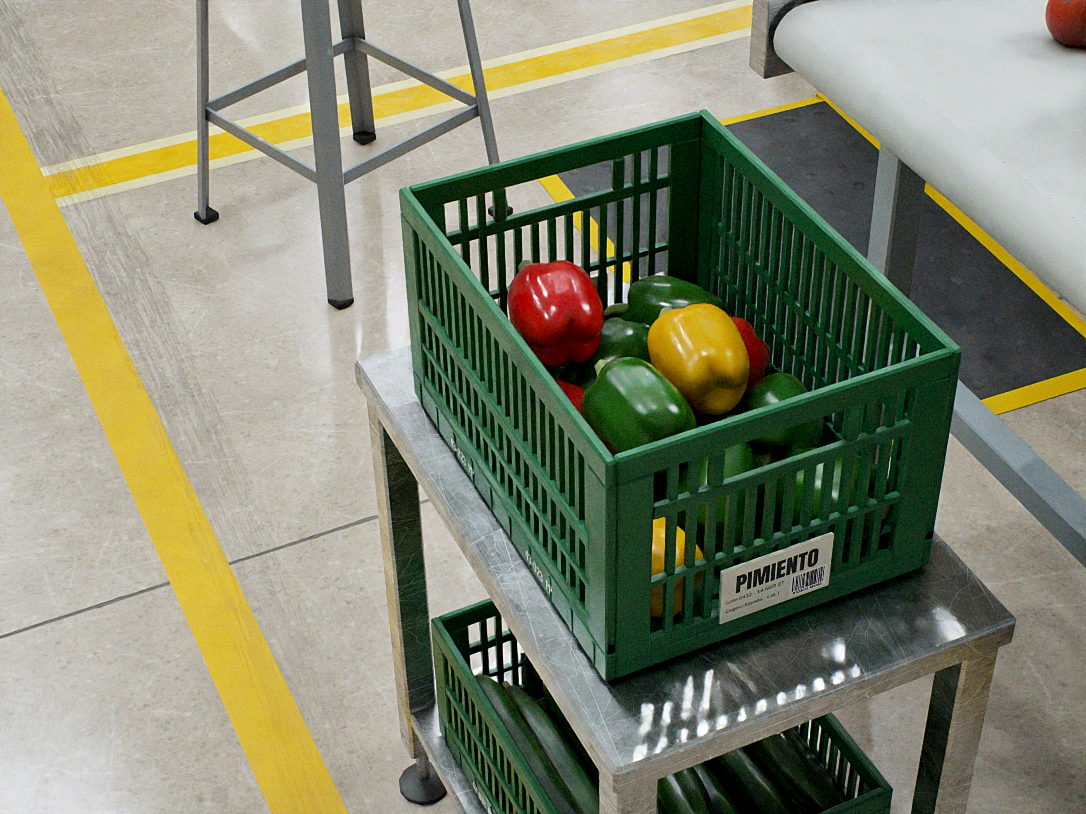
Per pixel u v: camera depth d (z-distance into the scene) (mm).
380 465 1811
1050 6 1619
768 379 1573
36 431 2658
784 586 1456
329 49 2657
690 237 1736
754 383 1615
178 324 2852
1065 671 2261
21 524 2505
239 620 2356
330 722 2221
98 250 3014
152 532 2487
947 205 3059
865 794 1709
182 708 2243
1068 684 2245
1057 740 2177
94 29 3611
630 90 3385
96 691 2267
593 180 3133
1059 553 2422
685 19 3593
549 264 1605
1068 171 1476
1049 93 1572
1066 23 1609
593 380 1610
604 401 1479
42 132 3310
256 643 2324
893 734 2189
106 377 2752
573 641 1471
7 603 2388
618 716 1409
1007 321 2801
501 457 1519
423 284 1592
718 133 1636
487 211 3081
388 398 1714
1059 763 2151
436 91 3395
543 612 1496
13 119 3347
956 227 3001
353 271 2954
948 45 1641
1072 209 1434
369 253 2992
